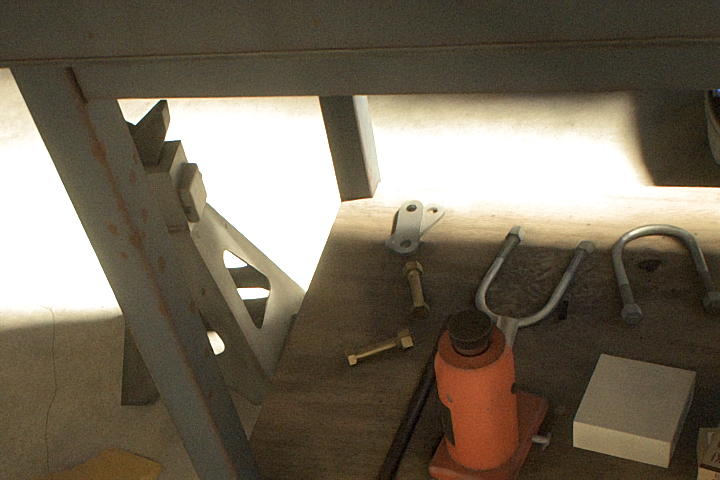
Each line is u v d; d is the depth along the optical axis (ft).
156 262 3.087
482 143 6.215
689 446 3.775
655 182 5.682
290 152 6.615
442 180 6.113
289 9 2.134
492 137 6.224
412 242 4.674
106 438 5.581
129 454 5.419
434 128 6.404
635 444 3.717
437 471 3.906
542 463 3.886
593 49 1.997
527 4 1.967
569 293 4.332
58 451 5.612
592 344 4.150
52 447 5.640
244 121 6.927
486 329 3.402
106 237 2.999
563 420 3.974
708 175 5.615
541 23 1.988
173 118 7.147
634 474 3.764
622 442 3.741
